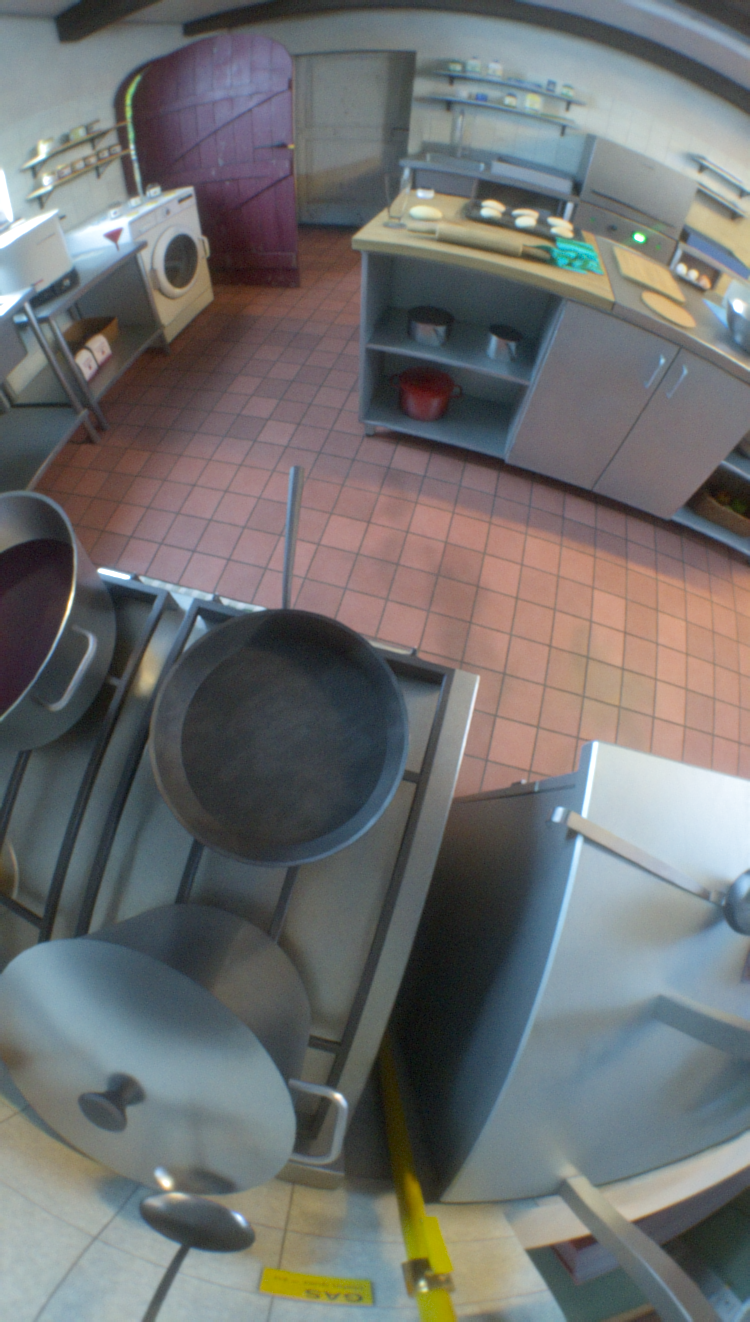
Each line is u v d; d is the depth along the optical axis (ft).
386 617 5.052
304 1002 1.240
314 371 6.502
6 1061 0.619
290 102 3.307
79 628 1.316
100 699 1.796
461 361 4.439
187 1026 0.735
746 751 4.639
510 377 4.404
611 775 1.368
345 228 9.062
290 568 1.664
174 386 6.366
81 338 6.086
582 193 5.051
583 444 4.795
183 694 1.608
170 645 1.892
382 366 5.707
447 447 5.982
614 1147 0.851
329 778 1.575
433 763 1.623
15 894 1.474
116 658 1.862
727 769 4.559
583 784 1.394
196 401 6.221
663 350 3.283
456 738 1.803
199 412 6.129
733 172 2.747
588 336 3.507
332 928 1.539
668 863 1.266
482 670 4.883
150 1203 0.442
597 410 4.284
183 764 1.567
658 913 1.208
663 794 1.347
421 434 5.562
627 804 1.335
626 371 3.693
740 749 4.647
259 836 1.496
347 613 5.051
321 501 5.567
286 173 4.966
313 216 8.970
